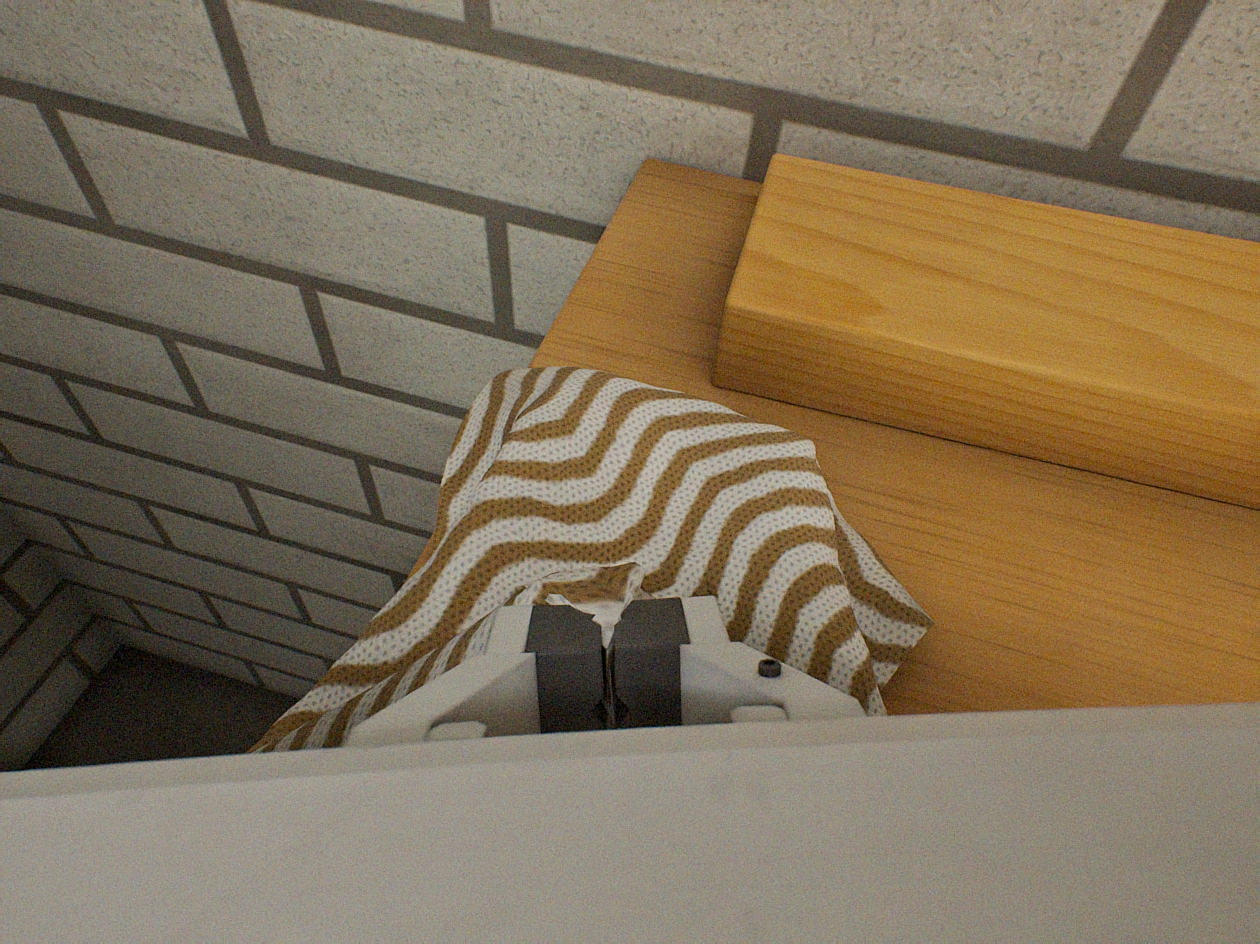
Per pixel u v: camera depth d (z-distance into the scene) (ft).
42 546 3.147
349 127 1.374
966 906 0.178
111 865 0.198
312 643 3.132
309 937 0.176
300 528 2.475
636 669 0.355
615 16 1.120
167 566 2.966
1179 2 0.942
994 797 0.210
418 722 0.294
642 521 0.782
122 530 2.841
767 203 0.974
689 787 0.215
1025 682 0.758
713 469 0.807
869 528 0.851
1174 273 0.937
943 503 0.877
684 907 0.179
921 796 0.210
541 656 0.351
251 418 2.107
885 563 0.826
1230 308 0.904
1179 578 0.839
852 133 1.144
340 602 2.788
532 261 1.470
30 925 0.182
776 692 0.306
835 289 0.886
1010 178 1.130
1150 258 0.951
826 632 0.711
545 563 0.740
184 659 3.686
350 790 0.219
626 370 0.968
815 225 0.953
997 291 0.900
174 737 3.544
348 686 0.697
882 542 0.842
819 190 0.996
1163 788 0.212
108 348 2.054
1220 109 1.006
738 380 0.940
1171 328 0.879
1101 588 0.826
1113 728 0.237
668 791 0.214
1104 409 0.846
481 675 0.329
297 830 0.206
